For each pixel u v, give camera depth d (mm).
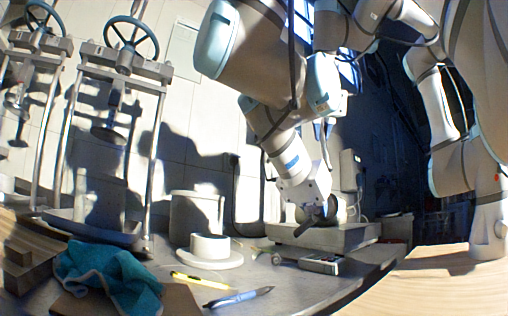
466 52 68
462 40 68
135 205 704
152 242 457
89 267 154
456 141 253
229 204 959
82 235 283
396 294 181
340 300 264
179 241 550
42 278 102
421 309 126
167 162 816
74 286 123
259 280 336
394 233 1654
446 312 97
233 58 155
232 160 915
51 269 128
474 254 163
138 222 562
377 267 357
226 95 1045
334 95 208
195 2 1013
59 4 510
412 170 3593
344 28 334
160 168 793
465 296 97
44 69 474
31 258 92
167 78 563
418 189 3952
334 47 346
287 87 192
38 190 418
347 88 1907
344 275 340
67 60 560
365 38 331
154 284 177
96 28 658
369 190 1882
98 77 439
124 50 471
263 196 1083
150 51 827
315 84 196
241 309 219
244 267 417
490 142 69
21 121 383
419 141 4648
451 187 266
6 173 303
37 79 448
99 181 360
